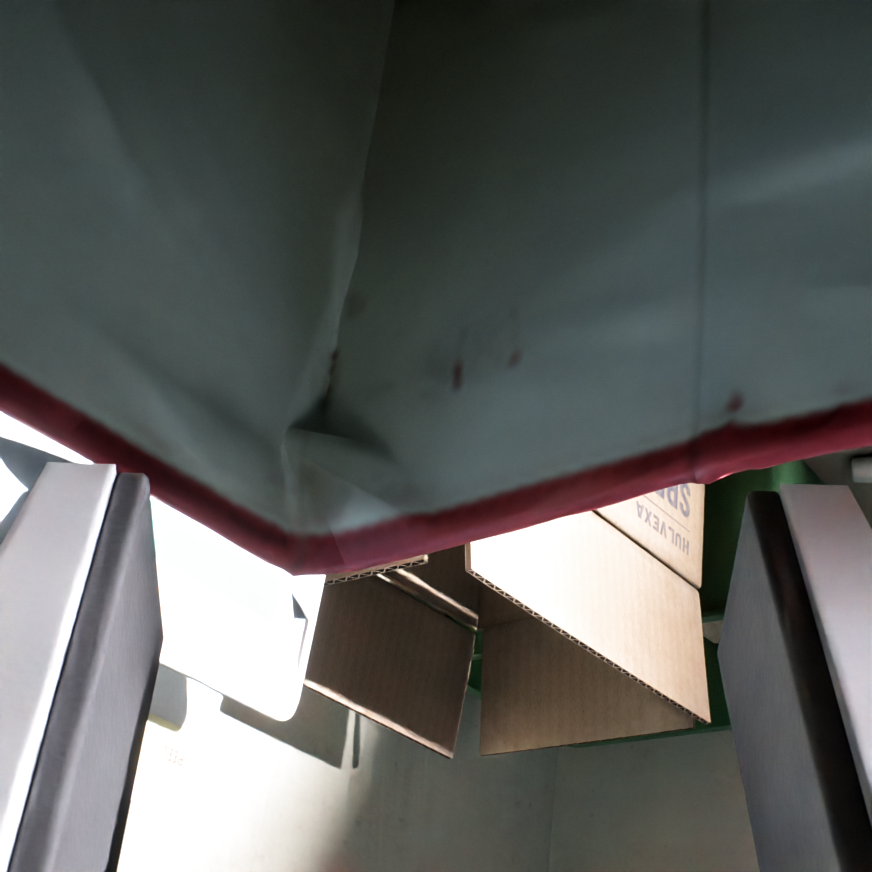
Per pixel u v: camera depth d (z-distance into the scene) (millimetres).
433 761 1033
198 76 439
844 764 73
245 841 873
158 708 607
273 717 581
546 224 422
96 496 87
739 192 380
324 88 485
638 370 377
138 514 87
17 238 373
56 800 69
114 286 396
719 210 382
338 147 485
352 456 426
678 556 832
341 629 842
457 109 473
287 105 469
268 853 886
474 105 468
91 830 75
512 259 425
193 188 426
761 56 395
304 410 445
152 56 425
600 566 759
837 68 378
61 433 371
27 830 68
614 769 1123
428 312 439
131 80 415
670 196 394
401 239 463
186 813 840
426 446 415
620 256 396
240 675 570
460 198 453
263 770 898
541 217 424
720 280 370
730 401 353
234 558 576
